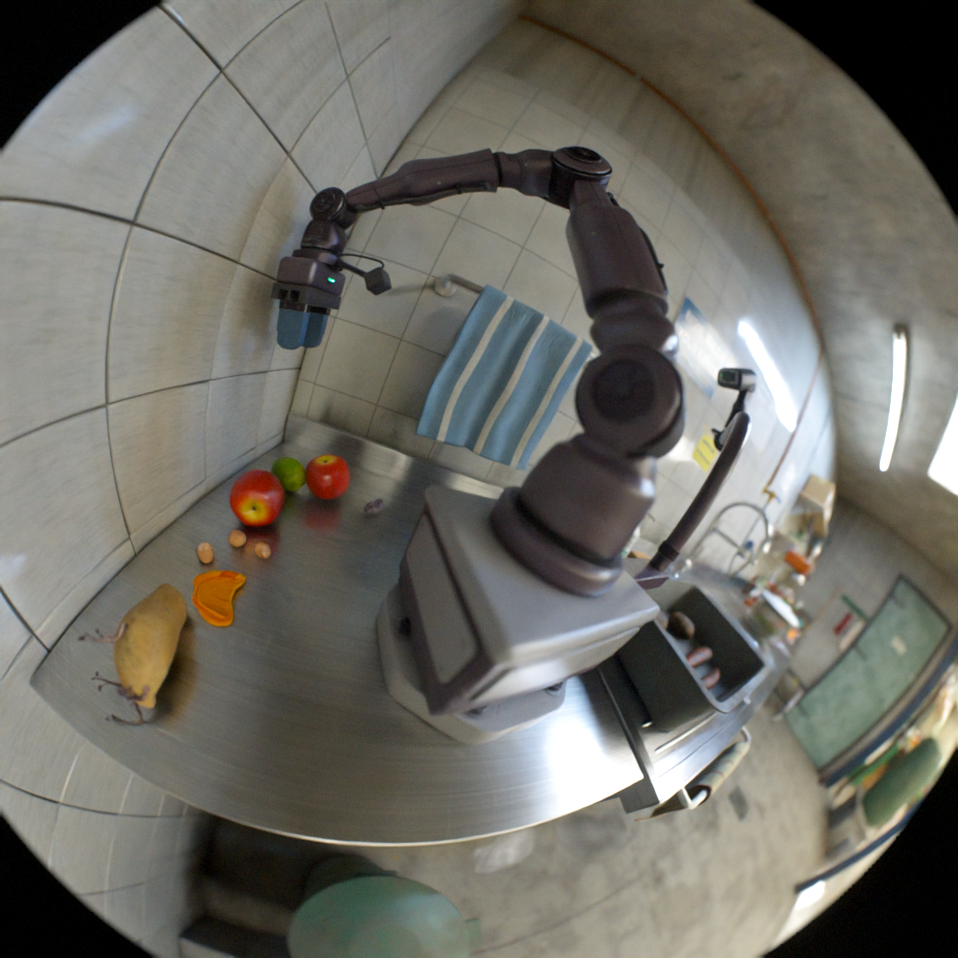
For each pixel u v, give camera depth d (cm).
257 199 15.2
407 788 12.9
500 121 26.9
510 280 46.0
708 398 61.0
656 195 34.7
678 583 50.6
